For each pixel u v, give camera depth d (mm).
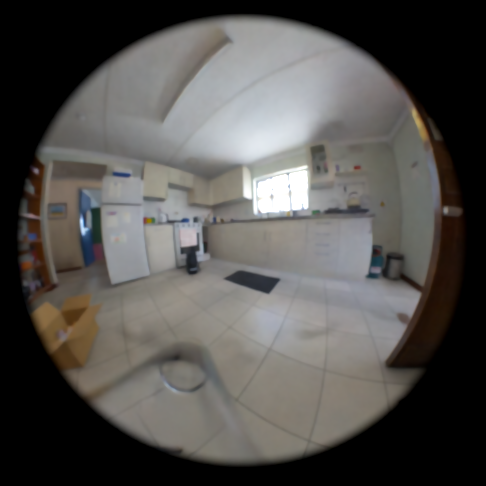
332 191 1559
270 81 614
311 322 695
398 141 647
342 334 520
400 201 924
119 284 1180
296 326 685
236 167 2471
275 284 1362
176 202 2431
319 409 178
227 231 2310
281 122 1162
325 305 852
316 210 1610
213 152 1845
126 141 1059
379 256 1042
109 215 1043
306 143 1529
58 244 1016
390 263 972
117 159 1295
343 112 772
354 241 1075
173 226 1923
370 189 1194
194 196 2493
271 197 2375
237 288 1316
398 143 662
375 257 1070
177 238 1935
